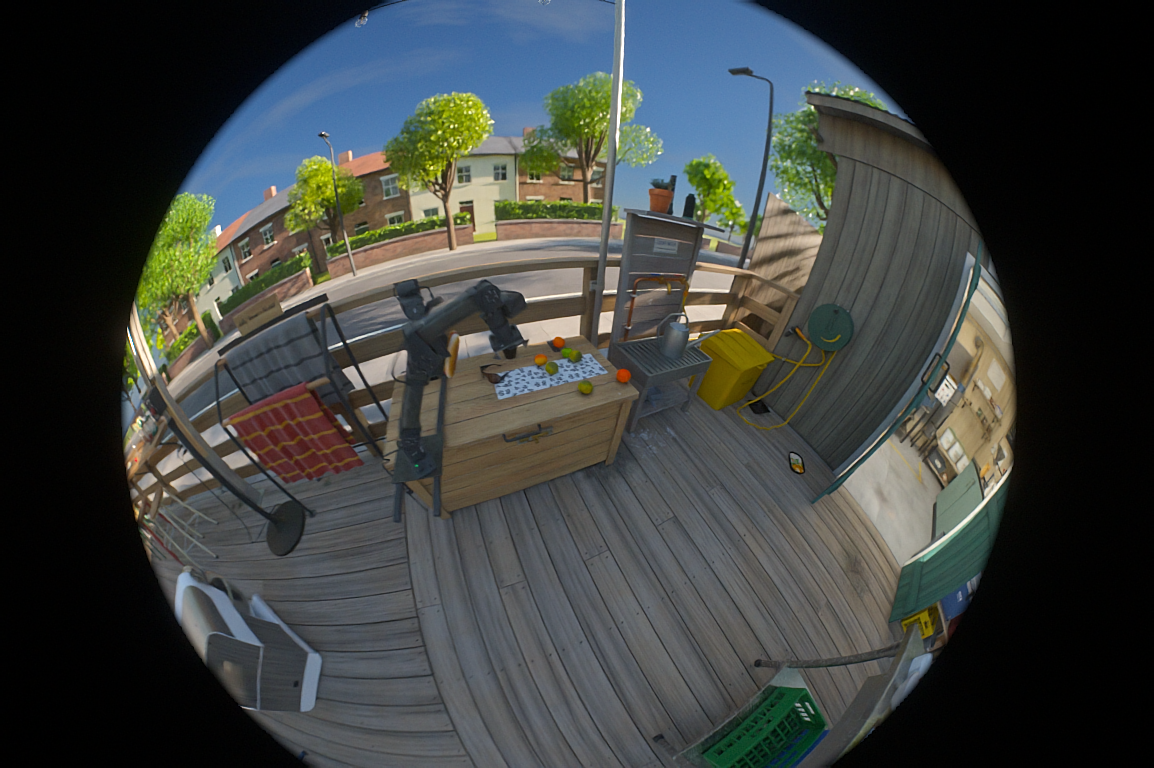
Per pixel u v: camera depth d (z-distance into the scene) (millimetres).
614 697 590
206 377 436
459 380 1103
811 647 543
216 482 706
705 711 469
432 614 809
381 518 1118
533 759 340
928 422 1274
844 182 610
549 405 1001
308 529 944
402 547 1022
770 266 1891
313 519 1001
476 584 949
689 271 1398
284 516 903
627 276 1260
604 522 1221
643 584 979
